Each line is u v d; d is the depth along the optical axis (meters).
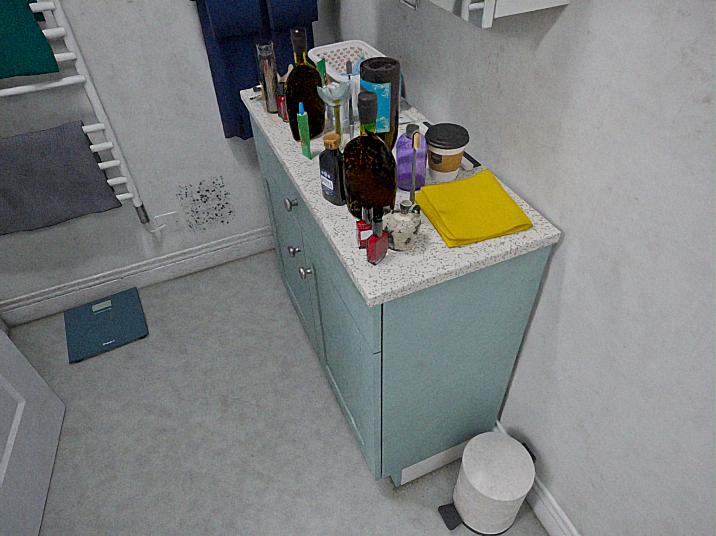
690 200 0.680
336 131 1.119
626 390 0.908
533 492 1.331
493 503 1.179
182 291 2.032
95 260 1.908
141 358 1.792
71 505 1.422
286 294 1.998
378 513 1.376
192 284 2.059
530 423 1.271
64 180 1.575
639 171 0.742
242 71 1.571
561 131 0.865
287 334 1.849
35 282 1.866
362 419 1.279
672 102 0.662
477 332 1.046
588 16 0.743
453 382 1.149
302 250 1.311
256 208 2.053
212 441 1.549
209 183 1.894
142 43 1.506
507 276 0.955
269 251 2.193
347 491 1.423
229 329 1.876
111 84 1.544
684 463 0.832
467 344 1.062
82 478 1.478
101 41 1.461
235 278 2.076
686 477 0.837
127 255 1.950
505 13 0.732
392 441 1.220
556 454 1.199
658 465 0.890
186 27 1.526
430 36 1.161
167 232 1.946
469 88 1.079
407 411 1.149
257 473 1.470
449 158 0.991
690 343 0.750
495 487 1.168
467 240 0.896
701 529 0.841
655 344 0.813
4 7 1.245
